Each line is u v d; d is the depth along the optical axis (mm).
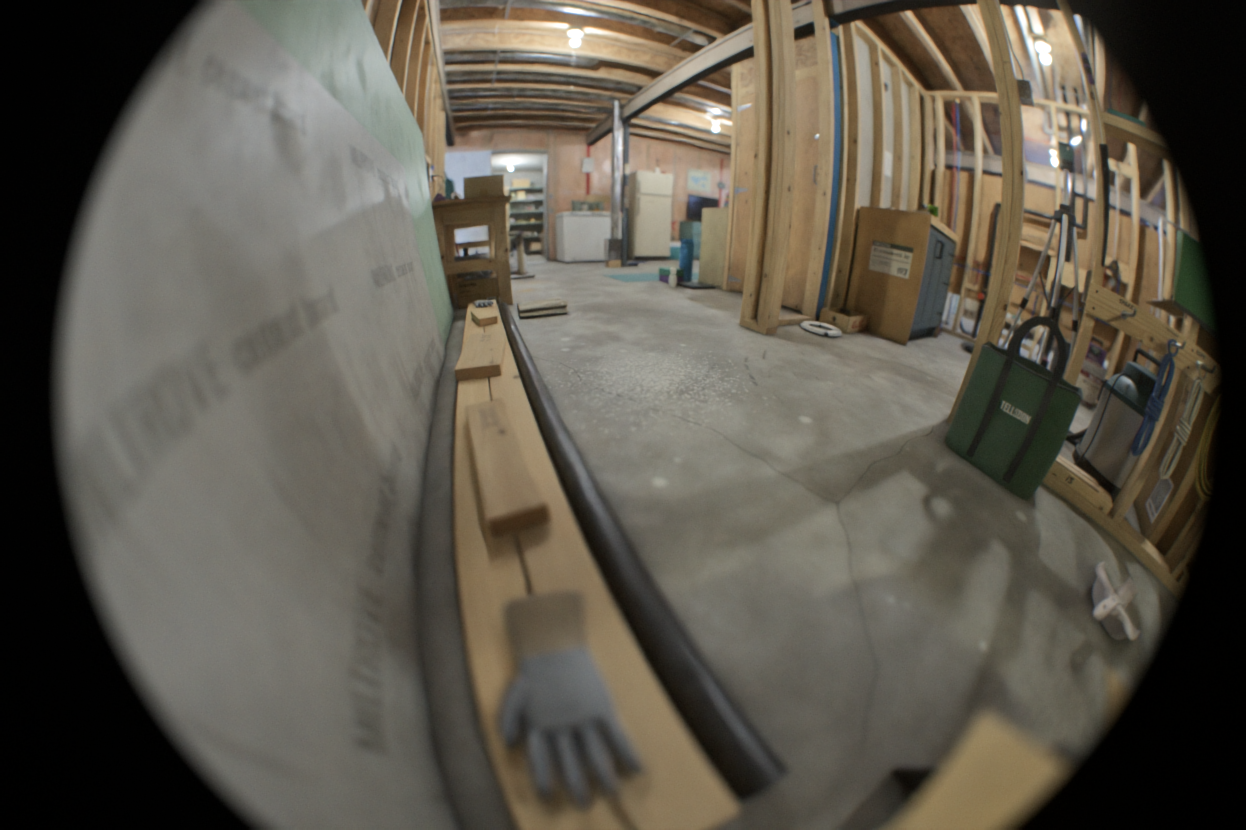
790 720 246
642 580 398
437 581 414
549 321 1776
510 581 365
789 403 976
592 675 249
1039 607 229
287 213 235
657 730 212
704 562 484
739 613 398
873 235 1706
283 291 238
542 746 176
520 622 299
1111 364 763
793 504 594
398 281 754
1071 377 415
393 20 557
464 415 726
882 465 684
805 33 1270
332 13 174
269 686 71
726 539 526
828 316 1887
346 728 109
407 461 552
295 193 246
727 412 922
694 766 175
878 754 167
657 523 561
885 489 608
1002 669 181
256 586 113
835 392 1054
